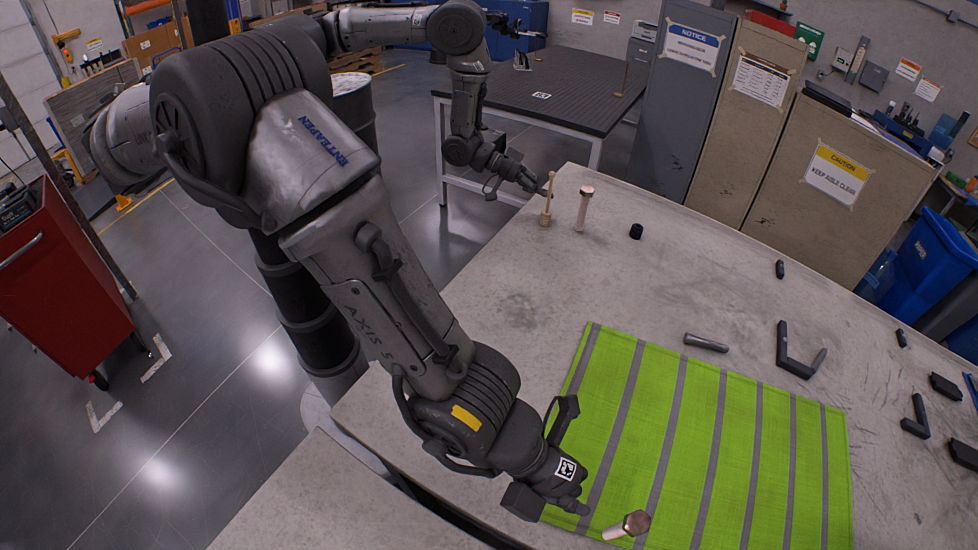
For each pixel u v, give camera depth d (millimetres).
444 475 388
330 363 747
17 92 3141
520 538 338
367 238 158
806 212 1569
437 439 213
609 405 451
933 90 1974
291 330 653
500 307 564
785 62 1212
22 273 712
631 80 2048
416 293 188
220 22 314
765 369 482
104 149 187
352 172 152
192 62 108
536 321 548
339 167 148
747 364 490
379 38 483
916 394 395
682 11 1362
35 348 812
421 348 192
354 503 355
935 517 253
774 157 1532
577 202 761
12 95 679
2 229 636
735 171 1723
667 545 317
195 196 155
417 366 194
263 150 137
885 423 380
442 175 2025
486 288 589
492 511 360
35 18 2901
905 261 1474
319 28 436
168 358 1354
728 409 436
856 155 1215
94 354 1071
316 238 153
